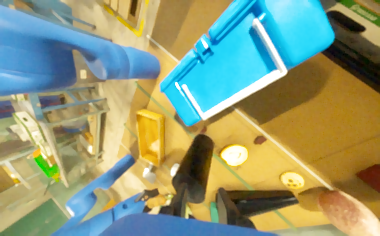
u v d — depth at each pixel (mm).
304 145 282
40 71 143
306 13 94
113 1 1065
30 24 126
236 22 121
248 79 138
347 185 273
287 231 439
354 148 244
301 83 243
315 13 92
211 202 520
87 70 1454
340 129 243
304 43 101
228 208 74
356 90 213
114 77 250
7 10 119
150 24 1129
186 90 171
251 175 381
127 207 333
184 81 177
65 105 1468
